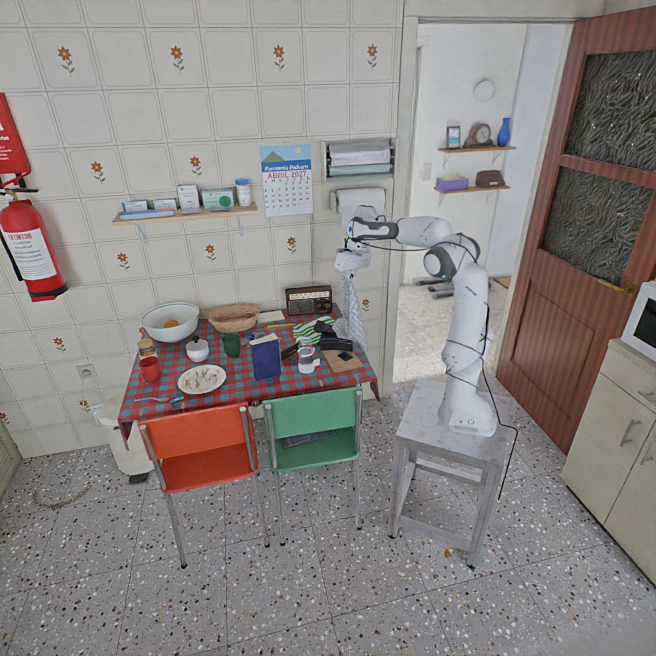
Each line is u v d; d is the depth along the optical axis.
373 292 2.354
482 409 1.574
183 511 2.047
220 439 1.556
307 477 2.208
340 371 1.754
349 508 2.042
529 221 2.404
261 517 1.800
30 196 1.747
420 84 3.359
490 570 1.770
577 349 2.115
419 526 1.800
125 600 1.697
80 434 2.370
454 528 1.939
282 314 2.190
